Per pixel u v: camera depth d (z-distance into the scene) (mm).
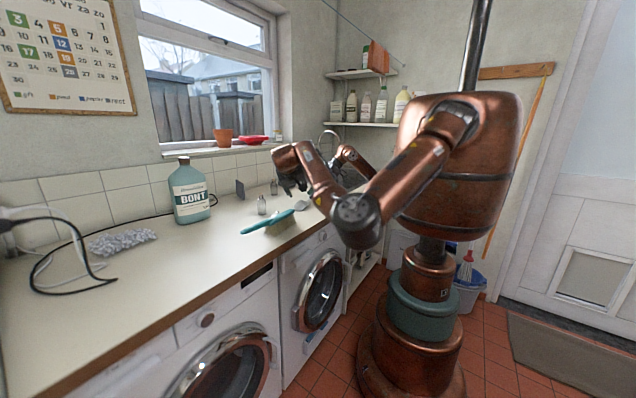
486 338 1467
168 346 581
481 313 1661
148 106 935
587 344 1429
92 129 812
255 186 1488
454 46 1502
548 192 1514
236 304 750
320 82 1861
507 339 1463
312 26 1654
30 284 567
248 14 1387
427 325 906
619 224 1376
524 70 1334
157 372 574
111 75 819
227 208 1112
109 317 493
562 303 1616
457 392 994
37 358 407
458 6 1442
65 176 774
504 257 1653
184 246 773
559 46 1247
